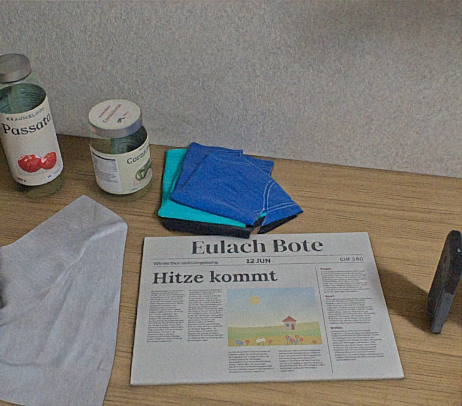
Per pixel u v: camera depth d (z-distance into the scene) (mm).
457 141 965
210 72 965
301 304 821
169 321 804
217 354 768
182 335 788
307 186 995
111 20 937
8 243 914
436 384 742
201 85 983
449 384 741
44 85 1040
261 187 971
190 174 980
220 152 1039
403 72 905
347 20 869
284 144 1029
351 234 910
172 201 937
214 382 743
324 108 970
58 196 985
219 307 819
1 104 928
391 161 1012
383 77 916
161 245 899
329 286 842
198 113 1020
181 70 972
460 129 950
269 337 785
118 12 926
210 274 859
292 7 871
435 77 901
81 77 1016
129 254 896
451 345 780
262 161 1035
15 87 929
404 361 765
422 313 816
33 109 880
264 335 787
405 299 832
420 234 917
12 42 996
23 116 878
